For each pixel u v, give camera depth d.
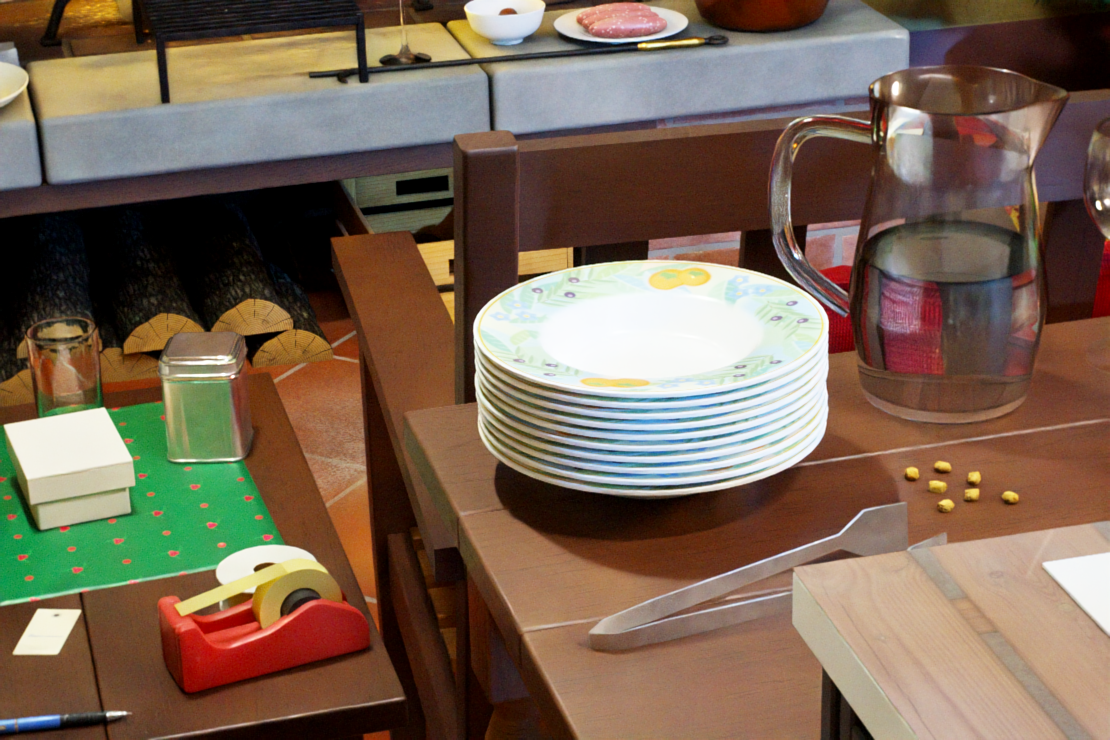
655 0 3.749
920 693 0.909
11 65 3.396
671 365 1.385
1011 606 0.970
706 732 1.138
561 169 1.565
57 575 1.947
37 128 3.320
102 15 3.761
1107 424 1.448
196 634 1.750
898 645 0.943
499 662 1.492
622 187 1.579
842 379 1.522
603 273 1.454
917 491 1.371
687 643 1.217
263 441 2.178
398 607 2.351
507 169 1.538
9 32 3.675
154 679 1.789
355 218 3.714
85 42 3.603
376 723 1.755
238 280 3.591
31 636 1.853
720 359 1.391
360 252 2.311
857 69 3.537
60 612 1.887
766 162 1.592
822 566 1.006
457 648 1.835
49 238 3.789
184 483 2.101
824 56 3.514
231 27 3.273
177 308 3.522
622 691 1.175
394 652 2.462
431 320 2.122
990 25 4.519
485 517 1.356
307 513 2.039
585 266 1.460
